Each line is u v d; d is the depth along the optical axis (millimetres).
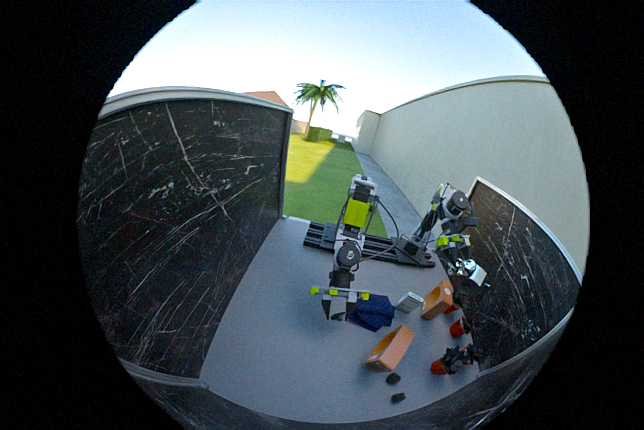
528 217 257
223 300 349
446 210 358
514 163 918
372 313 453
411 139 4313
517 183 904
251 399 156
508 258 338
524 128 582
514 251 312
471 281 273
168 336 108
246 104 264
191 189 198
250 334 327
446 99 2309
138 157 68
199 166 203
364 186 456
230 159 295
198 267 242
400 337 310
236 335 307
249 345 297
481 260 496
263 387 202
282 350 317
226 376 186
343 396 222
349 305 369
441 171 2700
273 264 575
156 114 69
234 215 378
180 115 113
